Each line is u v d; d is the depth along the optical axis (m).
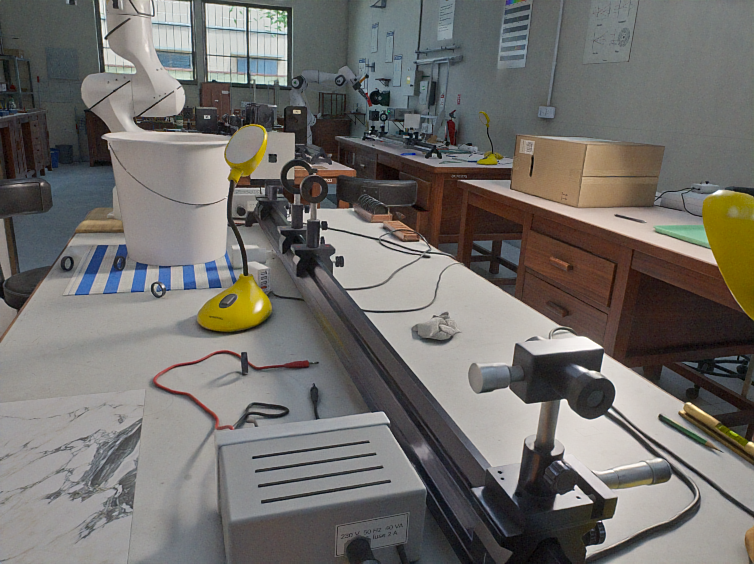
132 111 1.548
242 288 0.985
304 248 1.059
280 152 1.501
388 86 8.453
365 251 1.466
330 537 0.443
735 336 2.156
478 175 3.574
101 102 1.511
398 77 8.039
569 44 4.525
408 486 0.460
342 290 0.882
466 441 0.506
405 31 7.728
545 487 0.388
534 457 0.385
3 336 0.876
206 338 0.905
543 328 1.018
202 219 1.247
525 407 0.748
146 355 0.838
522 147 2.565
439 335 0.931
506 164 3.786
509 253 5.147
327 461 0.485
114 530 0.505
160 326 0.941
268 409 0.712
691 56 3.460
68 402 0.703
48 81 9.126
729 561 0.507
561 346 0.369
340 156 5.596
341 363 0.845
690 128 3.491
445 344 0.930
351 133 10.393
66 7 8.914
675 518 0.549
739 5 3.151
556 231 2.210
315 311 0.924
